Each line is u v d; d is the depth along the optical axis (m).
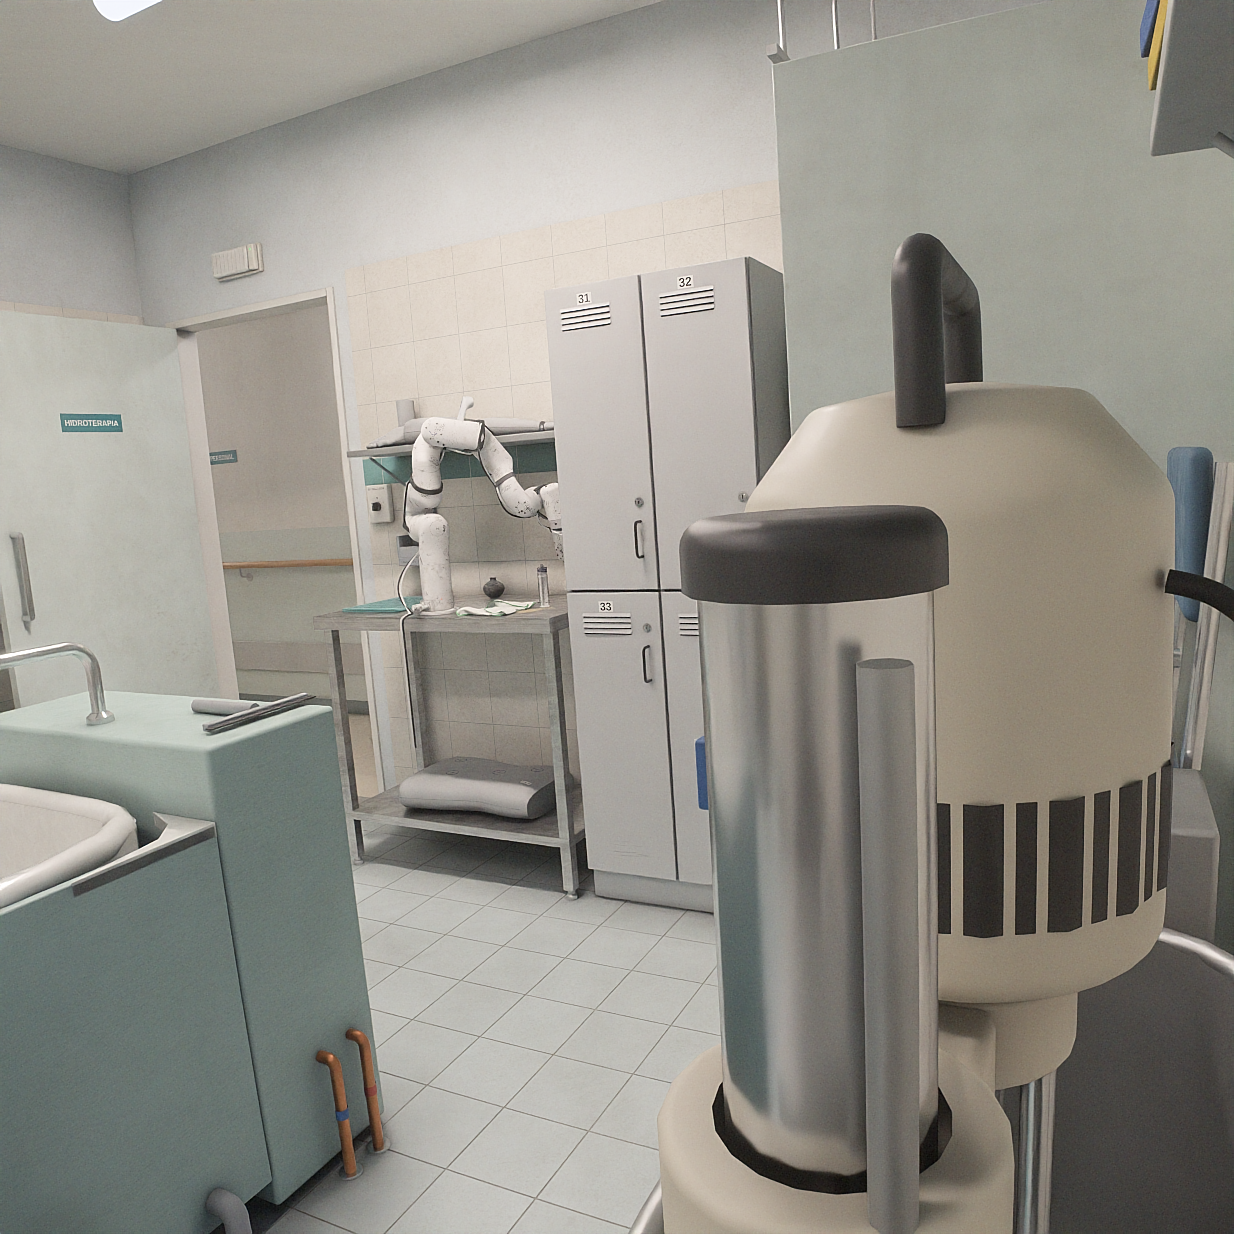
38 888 1.302
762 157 2.785
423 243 3.352
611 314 2.577
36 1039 1.273
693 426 2.525
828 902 0.182
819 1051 0.187
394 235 3.401
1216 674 1.554
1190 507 1.160
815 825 0.180
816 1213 0.183
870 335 1.717
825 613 0.173
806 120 1.704
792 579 0.171
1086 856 0.305
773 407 2.580
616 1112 1.914
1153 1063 0.962
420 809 3.247
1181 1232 0.954
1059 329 1.578
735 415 2.469
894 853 0.165
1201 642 1.153
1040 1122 0.378
